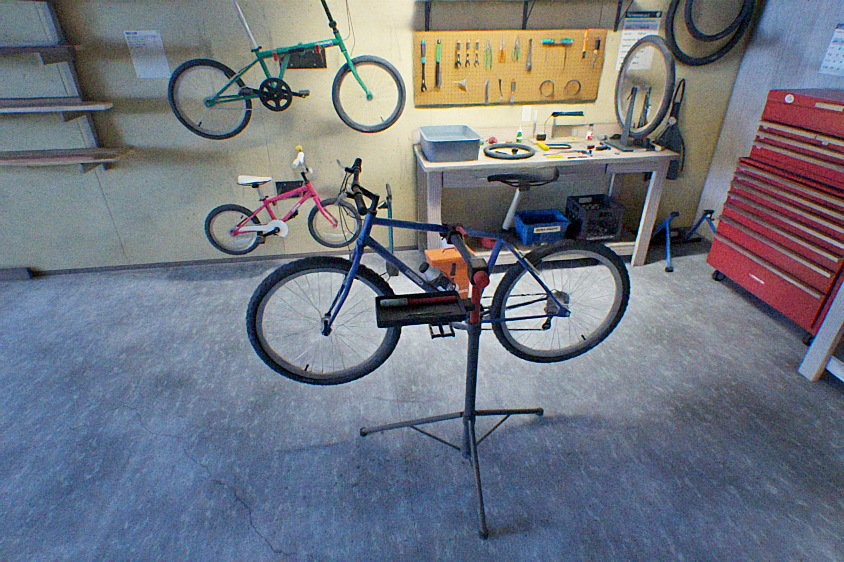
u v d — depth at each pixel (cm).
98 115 316.8
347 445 218.6
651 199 343.8
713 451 213.9
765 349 278.5
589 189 395.8
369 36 316.6
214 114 326.6
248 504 192.5
